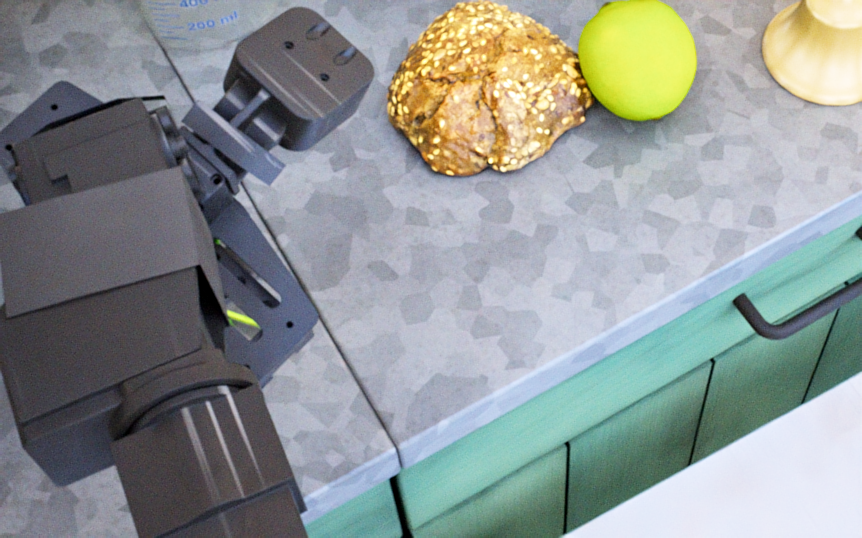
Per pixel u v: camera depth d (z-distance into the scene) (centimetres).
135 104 47.0
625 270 77.1
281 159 80.2
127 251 43.3
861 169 81.5
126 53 83.9
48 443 40.6
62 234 43.7
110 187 44.7
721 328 90.9
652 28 78.2
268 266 57.7
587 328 75.1
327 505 71.0
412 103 79.6
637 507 85.5
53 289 42.5
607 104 80.1
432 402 72.3
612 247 77.9
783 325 87.0
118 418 40.7
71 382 40.9
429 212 78.7
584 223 78.7
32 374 41.0
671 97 79.3
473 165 79.5
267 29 57.1
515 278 76.6
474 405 72.4
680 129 82.6
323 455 70.5
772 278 89.2
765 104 83.8
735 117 83.2
